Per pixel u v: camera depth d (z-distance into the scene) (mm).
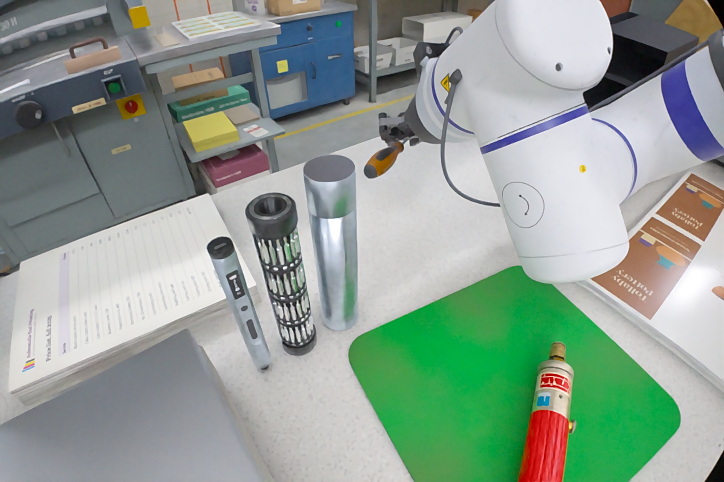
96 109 1523
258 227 265
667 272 431
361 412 338
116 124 1607
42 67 1341
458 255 485
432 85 370
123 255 462
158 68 1353
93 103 1271
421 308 419
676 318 379
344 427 328
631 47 489
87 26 1955
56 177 1558
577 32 247
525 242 328
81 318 387
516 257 479
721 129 265
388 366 367
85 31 1852
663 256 451
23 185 1488
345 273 344
